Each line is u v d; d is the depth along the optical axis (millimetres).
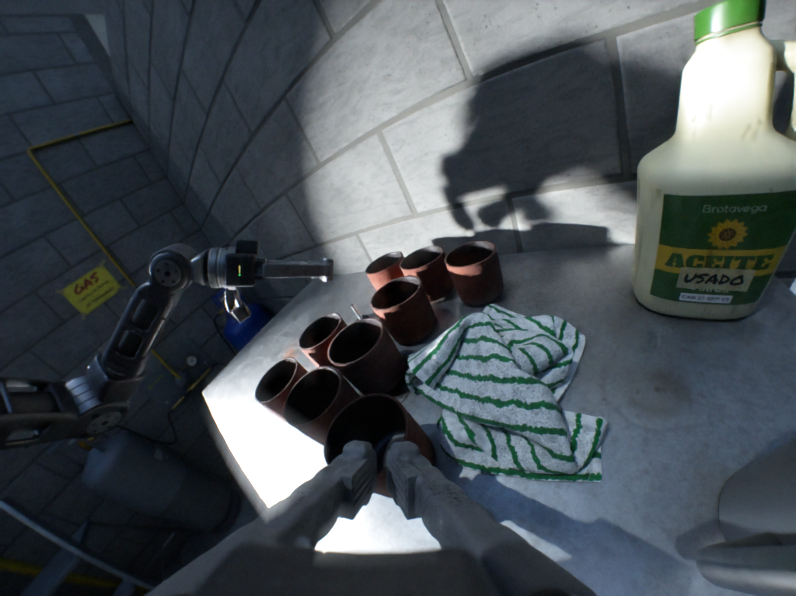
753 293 131
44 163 519
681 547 78
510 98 280
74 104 563
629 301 249
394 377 297
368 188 511
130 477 619
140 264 921
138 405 870
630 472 127
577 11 169
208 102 510
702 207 129
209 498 889
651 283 205
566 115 261
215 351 1274
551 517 131
